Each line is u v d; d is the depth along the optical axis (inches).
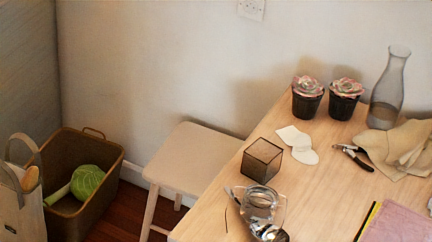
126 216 110.37
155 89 103.39
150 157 111.43
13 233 97.41
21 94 104.50
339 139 79.93
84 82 110.41
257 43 90.05
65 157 115.66
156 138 108.53
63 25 106.40
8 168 88.43
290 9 84.95
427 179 74.63
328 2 81.73
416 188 73.56
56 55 109.66
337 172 75.64
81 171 110.37
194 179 91.67
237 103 96.80
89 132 115.92
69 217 98.54
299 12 84.50
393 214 70.44
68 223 99.63
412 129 79.91
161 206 112.13
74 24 105.10
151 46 99.56
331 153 78.06
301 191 73.39
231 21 90.40
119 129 111.80
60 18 105.97
